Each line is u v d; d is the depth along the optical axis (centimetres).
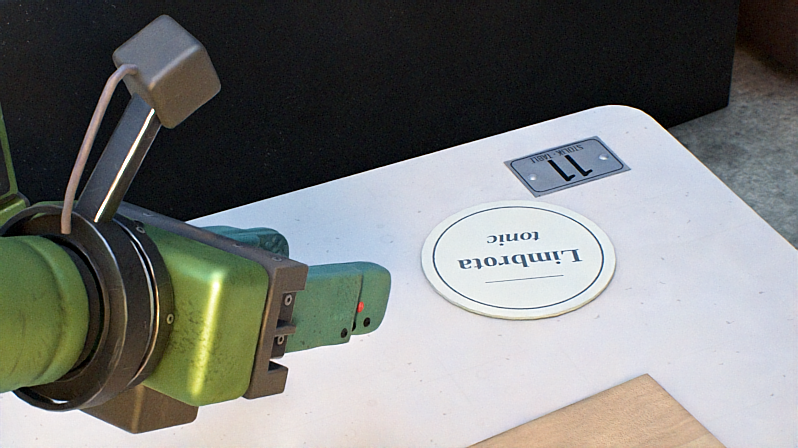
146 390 57.9
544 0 198.6
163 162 185.4
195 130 185.1
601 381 73.8
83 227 53.9
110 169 54.0
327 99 191.4
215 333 54.9
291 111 189.9
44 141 176.7
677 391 72.9
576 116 90.8
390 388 74.4
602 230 82.5
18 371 51.3
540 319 77.4
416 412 73.0
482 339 76.6
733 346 75.0
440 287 79.5
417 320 78.0
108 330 53.9
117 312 53.8
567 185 85.6
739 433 70.6
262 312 56.6
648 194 84.7
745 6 229.6
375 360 76.0
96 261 54.2
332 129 194.1
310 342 61.8
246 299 55.5
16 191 103.0
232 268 55.1
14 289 50.5
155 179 186.2
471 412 72.8
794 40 222.0
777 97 225.3
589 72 208.5
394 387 74.4
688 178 85.5
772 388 72.7
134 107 53.9
